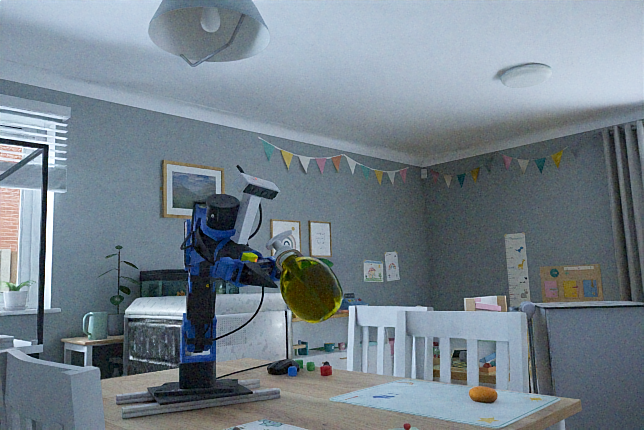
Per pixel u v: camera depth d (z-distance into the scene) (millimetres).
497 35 3074
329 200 5036
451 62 3434
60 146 3398
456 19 2867
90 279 3428
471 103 4254
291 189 4720
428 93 3989
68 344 3187
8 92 3225
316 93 3903
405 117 4555
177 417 1102
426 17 2833
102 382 1562
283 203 4636
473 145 5602
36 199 3420
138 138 3773
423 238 6013
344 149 5258
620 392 2255
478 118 4660
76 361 3311
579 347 2309
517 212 5300
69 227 3377
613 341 2284
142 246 3698
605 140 4569
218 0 1404
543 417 1004
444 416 1023
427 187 6100
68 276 3338
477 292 5561
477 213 5619
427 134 5113
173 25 1625
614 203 4500
